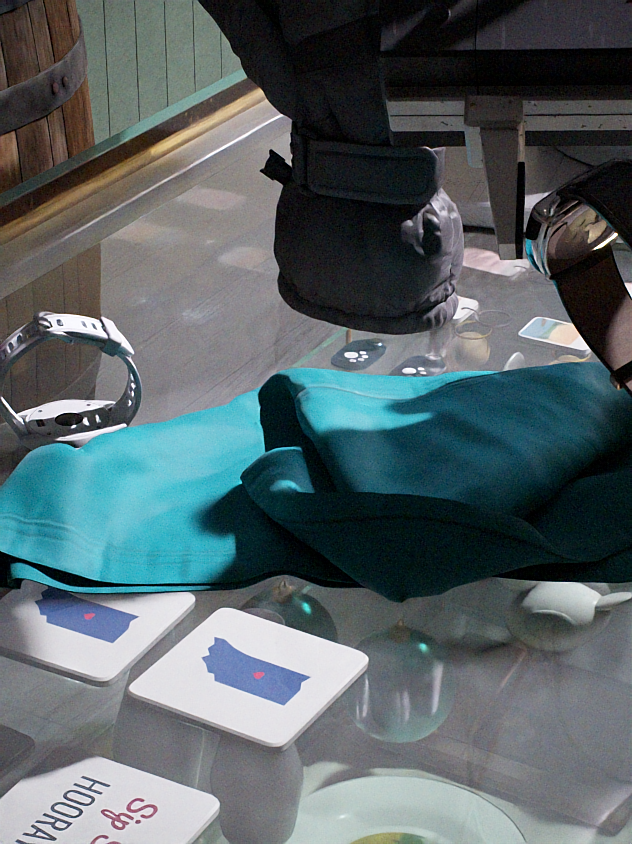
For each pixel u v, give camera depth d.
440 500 0.866
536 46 0.658
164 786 1.090
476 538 0.863
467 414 0.969
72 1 2.465
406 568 0.857
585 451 0.938
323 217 1.078
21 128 2.351
